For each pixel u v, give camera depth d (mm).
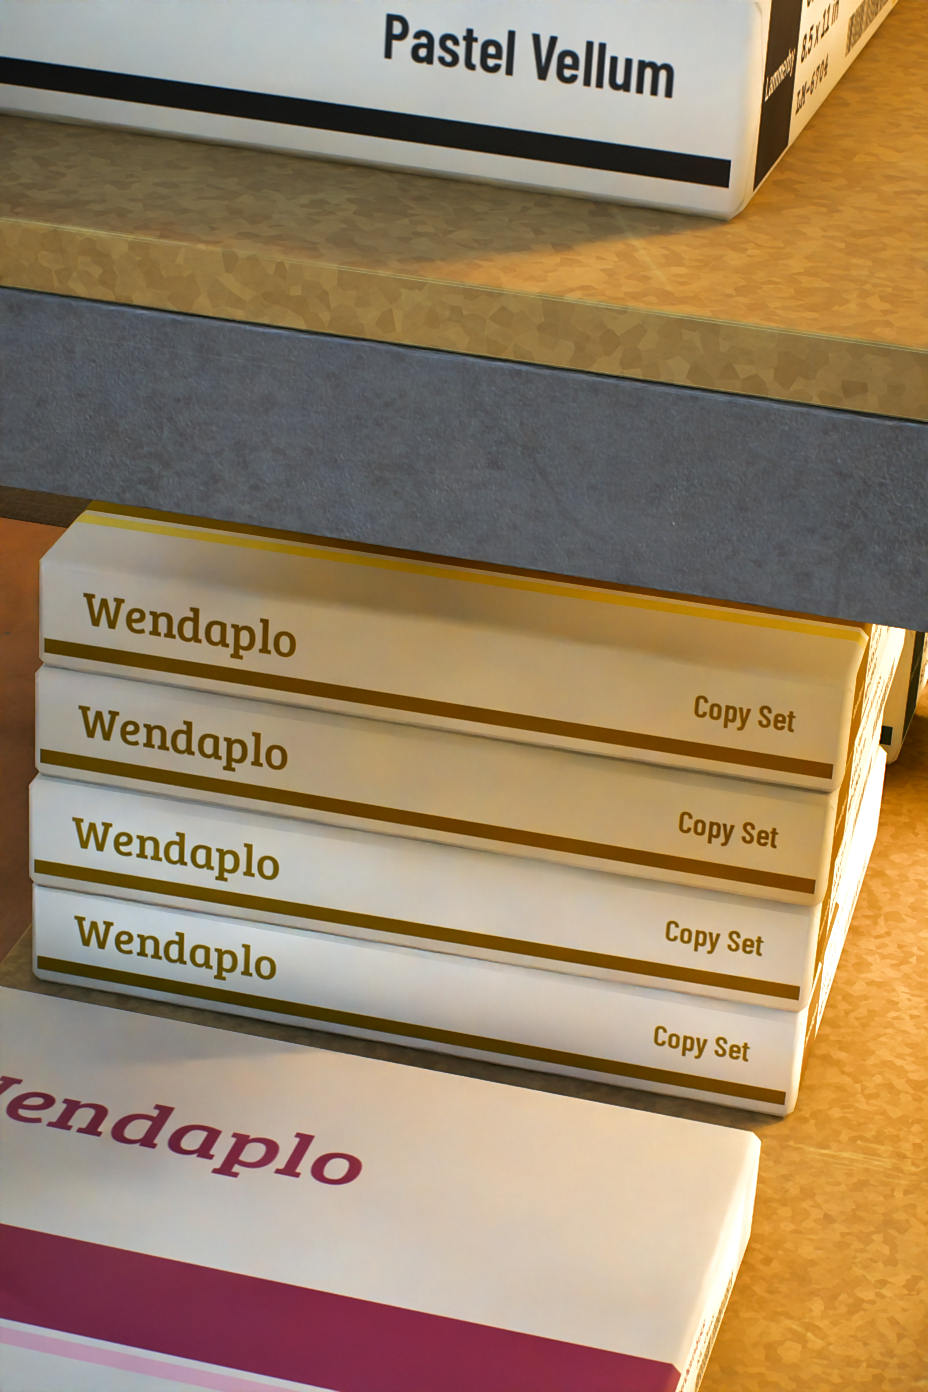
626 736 1143
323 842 1186
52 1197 1052
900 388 690
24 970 1253
